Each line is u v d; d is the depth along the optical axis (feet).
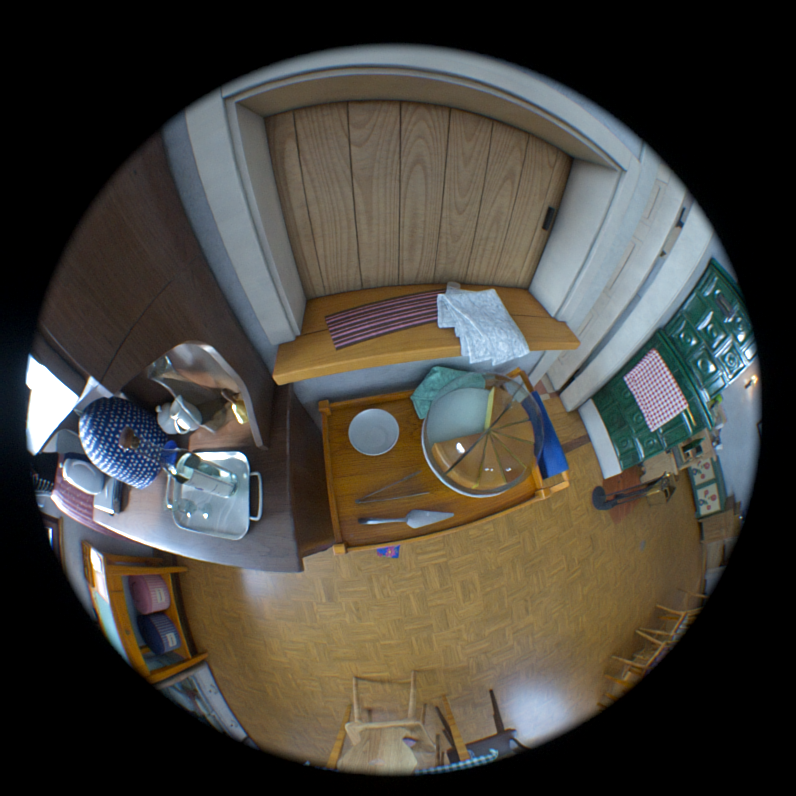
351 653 2.259
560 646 1.796
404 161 0.786
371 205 1.086
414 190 1.006
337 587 3.036
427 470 1.962
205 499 1.222
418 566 3.281
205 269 0.714
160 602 1.398
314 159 0.669
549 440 1.820
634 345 2.319
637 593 1.806
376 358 1.376
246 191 0.506
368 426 2.124
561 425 4.604
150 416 1.304
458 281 1.830
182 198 0.344
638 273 1.630
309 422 2.368
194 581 2.534
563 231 1.088
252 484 1.329
